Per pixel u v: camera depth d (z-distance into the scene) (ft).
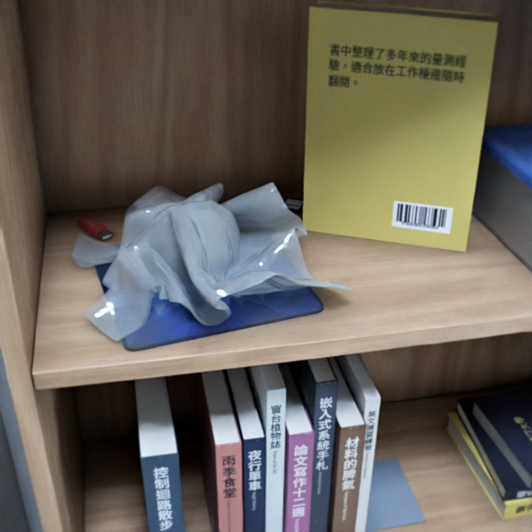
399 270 2.430
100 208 2.794
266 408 2.366
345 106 2.402
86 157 2.694
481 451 3.148
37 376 1.973
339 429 2.439
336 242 2.585
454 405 3.562
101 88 2.582
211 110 2.702
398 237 2.577
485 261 2.484
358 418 2.474
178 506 2.435
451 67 2.253
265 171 2.863
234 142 2.780
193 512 2.998
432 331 2.167
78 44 2.492
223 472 2.414
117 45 2.520
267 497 2.559
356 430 2.442
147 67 2.578
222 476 2.422
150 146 2.723
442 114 2.331
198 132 2.733
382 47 2.279
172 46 2.560
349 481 2.557
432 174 2.435
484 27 2.170
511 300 2.284
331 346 2.119
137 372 2.031
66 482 2.506
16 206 2.000
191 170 2.801
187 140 2.740
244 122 2.750
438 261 2.481
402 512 2.998
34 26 2.432
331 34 2.301
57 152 2.662
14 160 2.033
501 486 2.961
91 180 2.741
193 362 2.051
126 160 2.731
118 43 2.518
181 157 2.768
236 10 2.542
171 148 2.743
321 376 2.398
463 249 2.534
